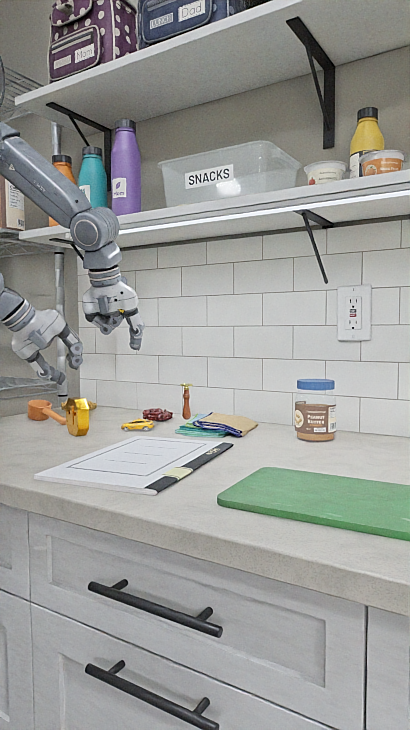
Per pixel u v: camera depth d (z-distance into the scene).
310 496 0.640
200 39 0.962
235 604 0.577
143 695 0.601
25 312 0.905
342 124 1.065
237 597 0.575
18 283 1.638
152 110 1.274
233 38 0.959
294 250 1.127
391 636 0.478
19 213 1.398
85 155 1.220
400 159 0.858
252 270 1.184
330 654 0.511
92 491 0.696
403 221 1.004
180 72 1.085
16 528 0.764
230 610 0.581
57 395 1.573
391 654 0.479
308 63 1.051
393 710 0.481
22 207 1.413
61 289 1.474
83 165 1.216
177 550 0.574
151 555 0.627
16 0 1.563
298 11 0.878
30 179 0.897
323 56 1.017
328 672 0.514
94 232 0.899
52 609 0.732
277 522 0.582
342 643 0.504
